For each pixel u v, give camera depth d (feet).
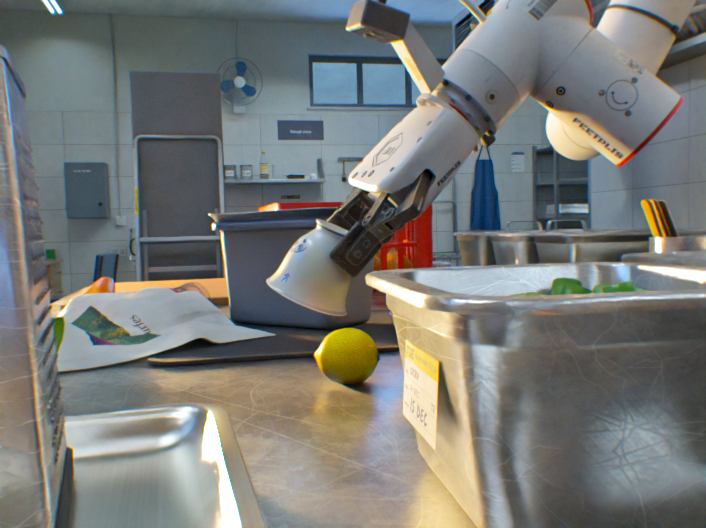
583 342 0.759
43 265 1.062
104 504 1.025
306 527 0.947
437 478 1.115
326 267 2.002
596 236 4.005
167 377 1.936
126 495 1.056
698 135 14.685
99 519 0.973
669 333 0.774
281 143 22.443
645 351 0.782
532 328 0.751
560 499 0.803
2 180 0.822
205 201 11.949
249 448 1.291
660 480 0.819
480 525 0.860
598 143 2.091
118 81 21.317
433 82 2.046
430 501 1.024
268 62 22.235
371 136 23.057
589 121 2.051
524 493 0.799
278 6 20.773
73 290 21.330
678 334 0.776
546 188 24.469
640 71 2.014
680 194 15.280
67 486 0.991
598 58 1.999
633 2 2.307
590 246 4.050
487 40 2.028
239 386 1.800
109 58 21.234
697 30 13.873
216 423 1.205
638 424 0.800
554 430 0.784
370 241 1.981
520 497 0.802
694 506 0.834
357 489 1.077
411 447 1.272
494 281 1.264
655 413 0.800
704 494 0.833
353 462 1.200
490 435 0.801
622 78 1.993
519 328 0.751
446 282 1.249
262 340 2.432
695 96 14.737
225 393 1.728
